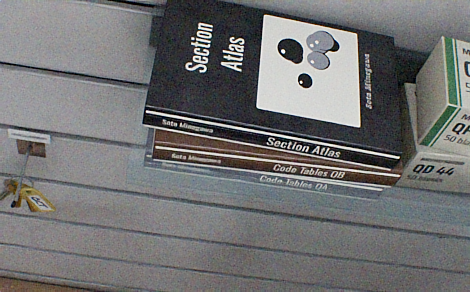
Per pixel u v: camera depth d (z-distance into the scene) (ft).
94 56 1.844
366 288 3.154
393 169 1.533
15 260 3.102
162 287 3.270
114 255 2.976
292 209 2.526
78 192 2.503
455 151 1.564
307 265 2.956
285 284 3.154
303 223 2.618
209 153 1.470
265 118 1.449
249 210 2.565
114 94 1.985
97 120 2.102
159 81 1.448
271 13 1.631
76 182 2.440
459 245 2.724
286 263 2.948
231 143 1.484
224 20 1.587
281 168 1.516
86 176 2.400
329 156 1.494
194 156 1.481
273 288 3.204
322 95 1.517
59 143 2.225
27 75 1.927
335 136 1.460
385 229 2.637
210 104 1.441
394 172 1.535
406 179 1.657
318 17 1.675
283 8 1.656
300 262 2.932
